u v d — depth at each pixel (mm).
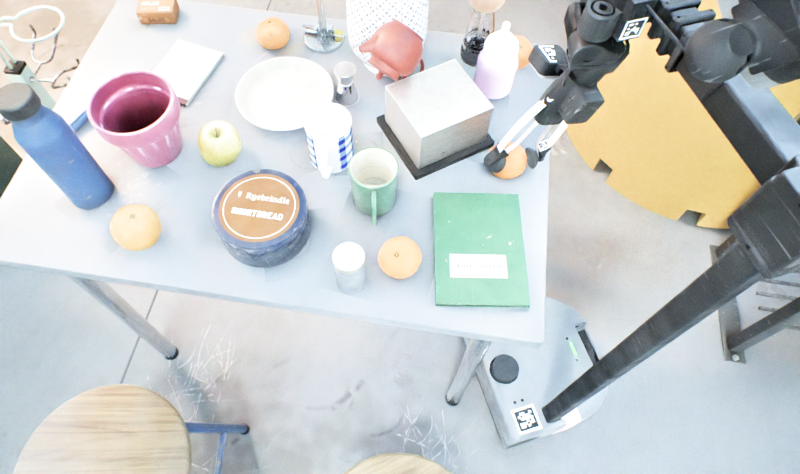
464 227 947
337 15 2284
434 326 875
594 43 734
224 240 874
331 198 986
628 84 1604
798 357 1620
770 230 544
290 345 1617
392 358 1602
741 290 660
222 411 1525
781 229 531
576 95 792
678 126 1546
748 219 567
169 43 1163
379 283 909
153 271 913
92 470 1028
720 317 1670
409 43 933
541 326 877
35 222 954
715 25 430
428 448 1487
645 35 1476
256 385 1560
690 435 1512
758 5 428
